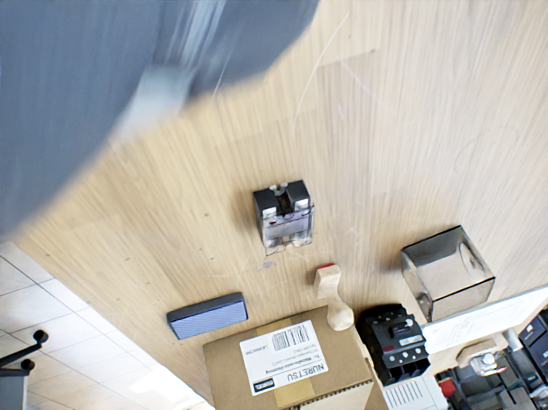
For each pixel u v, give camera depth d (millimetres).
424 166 429
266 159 356
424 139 396
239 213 401
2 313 1857
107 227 363
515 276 777
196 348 611
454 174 457
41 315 1955
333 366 575
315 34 279
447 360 1154
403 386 2040
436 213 511
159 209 365
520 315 977
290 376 571
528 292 862
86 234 362
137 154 313
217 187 365
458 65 337
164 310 501
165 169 332
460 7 295
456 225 551
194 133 313
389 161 406
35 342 2120
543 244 693
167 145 314
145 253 406
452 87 354
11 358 1976
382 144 384
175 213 375
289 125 334
